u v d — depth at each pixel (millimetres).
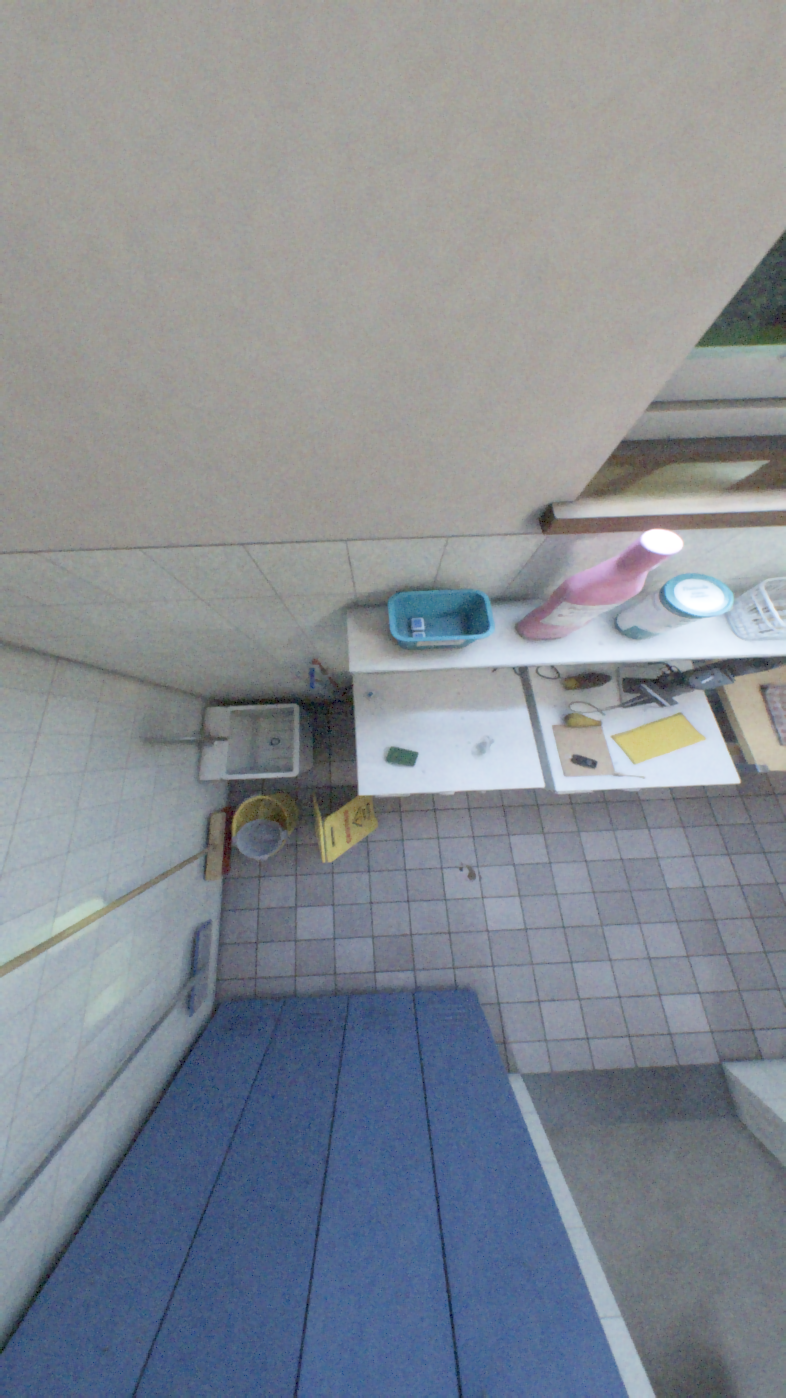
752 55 132
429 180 158
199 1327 600
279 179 156
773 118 146
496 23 125
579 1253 885
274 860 1630
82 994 854
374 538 428
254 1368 558
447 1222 718
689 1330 1152
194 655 893
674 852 1635
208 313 203
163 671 1046
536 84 136
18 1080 700
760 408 382
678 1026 1419
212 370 233
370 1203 754
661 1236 1223
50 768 817
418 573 518
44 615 608
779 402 385
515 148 151
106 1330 601
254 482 331
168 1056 1145
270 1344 580
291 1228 720
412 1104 958
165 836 1216
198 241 174
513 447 305
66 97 135
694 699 1021
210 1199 772
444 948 1511
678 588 488
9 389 239
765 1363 1128
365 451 302
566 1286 628
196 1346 581
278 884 1596
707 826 1673
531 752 971
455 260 185
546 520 389
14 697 749
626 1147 1299
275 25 123
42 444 282
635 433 406
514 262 187
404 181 158
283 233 173
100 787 956
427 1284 637
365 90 136
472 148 150
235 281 190
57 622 642
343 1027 1233
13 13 119
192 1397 535
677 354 236
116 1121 924
